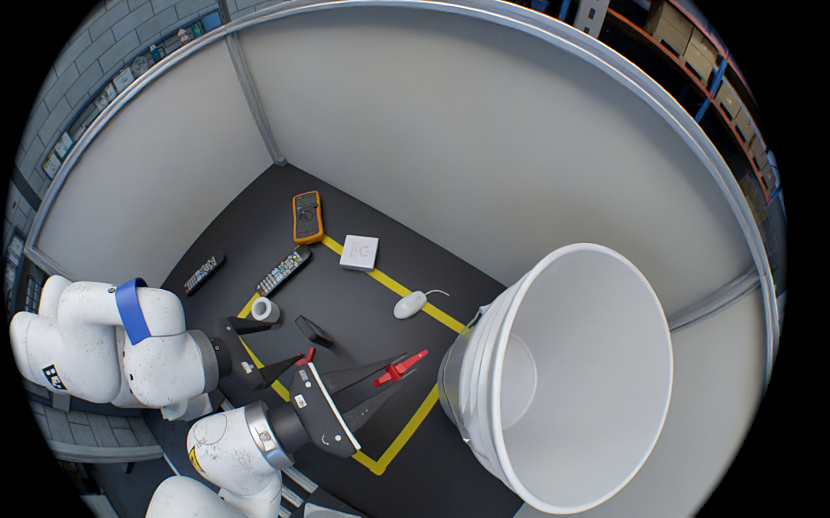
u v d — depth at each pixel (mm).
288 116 559
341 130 495
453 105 303
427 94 312
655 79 1592
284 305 557
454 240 576
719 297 119
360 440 419
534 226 384
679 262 190
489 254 531
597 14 118
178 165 465
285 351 505
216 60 372
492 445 158
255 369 253
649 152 154
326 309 555
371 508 337
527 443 309
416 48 253
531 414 406
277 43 344
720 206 86
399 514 329
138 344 118
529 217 377
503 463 127
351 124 461
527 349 505
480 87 255
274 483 155
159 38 718
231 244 638
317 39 305
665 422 144
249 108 573
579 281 279
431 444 415
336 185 719
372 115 409
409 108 352
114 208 315
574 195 285
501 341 173
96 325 86
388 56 285
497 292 576
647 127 137
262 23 301
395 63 291
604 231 284
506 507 318
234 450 132
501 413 435
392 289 580
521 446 306
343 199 709
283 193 726
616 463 124
